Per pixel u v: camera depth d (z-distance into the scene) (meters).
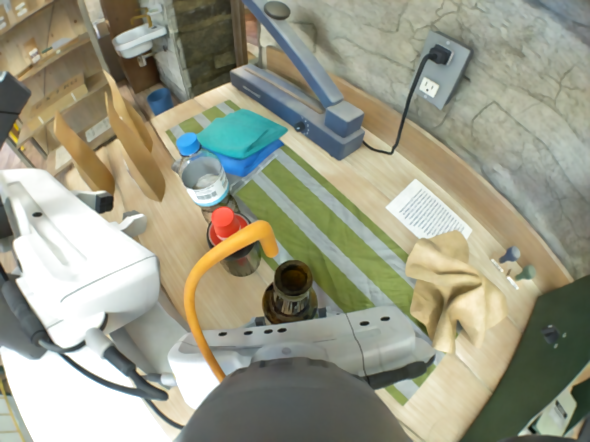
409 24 0.356
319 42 0.562
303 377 0.082
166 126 0.578
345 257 0.408
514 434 0.141
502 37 0.232
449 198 0.488
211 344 0.175
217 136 0.518
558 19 0.132
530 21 0.175
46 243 0.093
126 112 0.404
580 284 0.232
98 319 0.085
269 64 0.724
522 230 0.362
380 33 0.418
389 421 0.061
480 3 0.221
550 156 0.269
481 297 0.286
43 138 1.422
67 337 0.066
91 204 0.181
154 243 0.404
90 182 0.378
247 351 0.165
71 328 0.071
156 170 0.424
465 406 0.259
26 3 0.493
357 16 0.422
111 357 0.072
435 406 0.267
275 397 0.068
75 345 0.067
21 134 1.047
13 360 0.270
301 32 0.568
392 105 0.511
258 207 0.452
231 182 0.462
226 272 0.385
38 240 0.088
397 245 0.422
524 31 0.194
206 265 0.105
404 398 0.280
